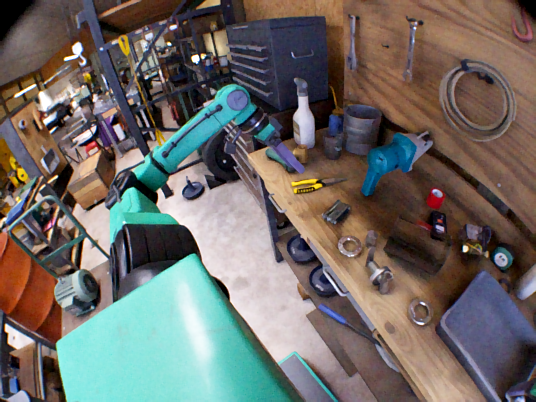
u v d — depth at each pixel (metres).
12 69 3.767
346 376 1.115
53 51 6.813
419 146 0.659
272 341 1.302
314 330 1.315
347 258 0.627
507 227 0.509
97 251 1.924
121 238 0.203
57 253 1.267
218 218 1.984
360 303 0.565
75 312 1.166
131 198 0.324
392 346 0.478
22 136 1.438
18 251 1.024
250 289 1.538
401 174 0.820
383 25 0.576
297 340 1.290
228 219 1.963
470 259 0.557
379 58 0.692
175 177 2.478
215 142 1.884
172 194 2.280
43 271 1.280
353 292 0.580
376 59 0.708
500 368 0.340
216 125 0.405
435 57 0.491
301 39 0.860
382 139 0.919
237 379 0.111
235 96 0.385
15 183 3.595
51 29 4.080
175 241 0.232
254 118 0.469
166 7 1.678
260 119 0.480
